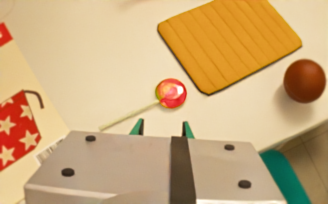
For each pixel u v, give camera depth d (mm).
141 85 475
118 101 463
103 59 490
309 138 1252
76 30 511
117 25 518
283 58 508
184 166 154
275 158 751
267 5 549
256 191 140
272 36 519
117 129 445
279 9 553
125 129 446
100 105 459
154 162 166
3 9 527
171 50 497
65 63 485
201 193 137
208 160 172
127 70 484
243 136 449
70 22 518
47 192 132
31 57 487
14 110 444
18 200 391
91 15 525
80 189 133
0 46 489
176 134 446
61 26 514
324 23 548
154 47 503
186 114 459
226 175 155
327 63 510
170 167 161
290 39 520
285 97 478
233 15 532
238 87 481
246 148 191
